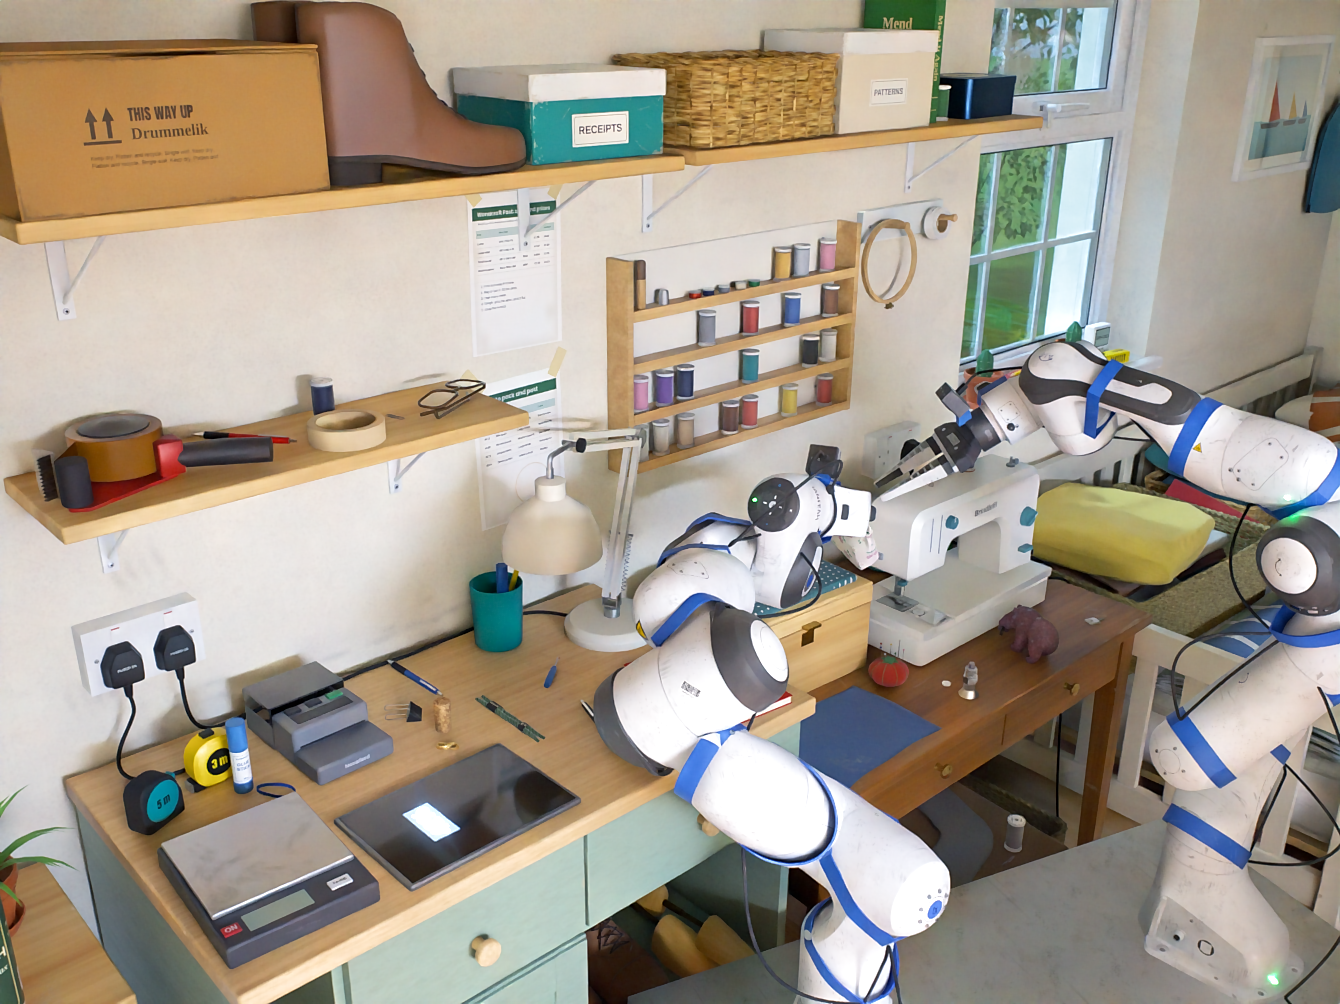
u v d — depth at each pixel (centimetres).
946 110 217.6
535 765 161.3
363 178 141.3
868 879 138.4
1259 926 172.4
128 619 156.5
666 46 192.0
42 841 160.4
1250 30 316.8
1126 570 259.4
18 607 149.9
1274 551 147.4
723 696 125.2
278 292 160.8
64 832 162.1
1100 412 174.4
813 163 221.7
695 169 203.2
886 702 206.7
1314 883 230.4
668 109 177.2
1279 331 384.3
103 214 121.2
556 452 169.0
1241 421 156.6
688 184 189.6
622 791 156.2
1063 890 191.2
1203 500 310.3
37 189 116.6
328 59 135.2
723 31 198.9
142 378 152.1
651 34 189.4
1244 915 172.7
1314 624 151.8
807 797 131.2
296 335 164.2
